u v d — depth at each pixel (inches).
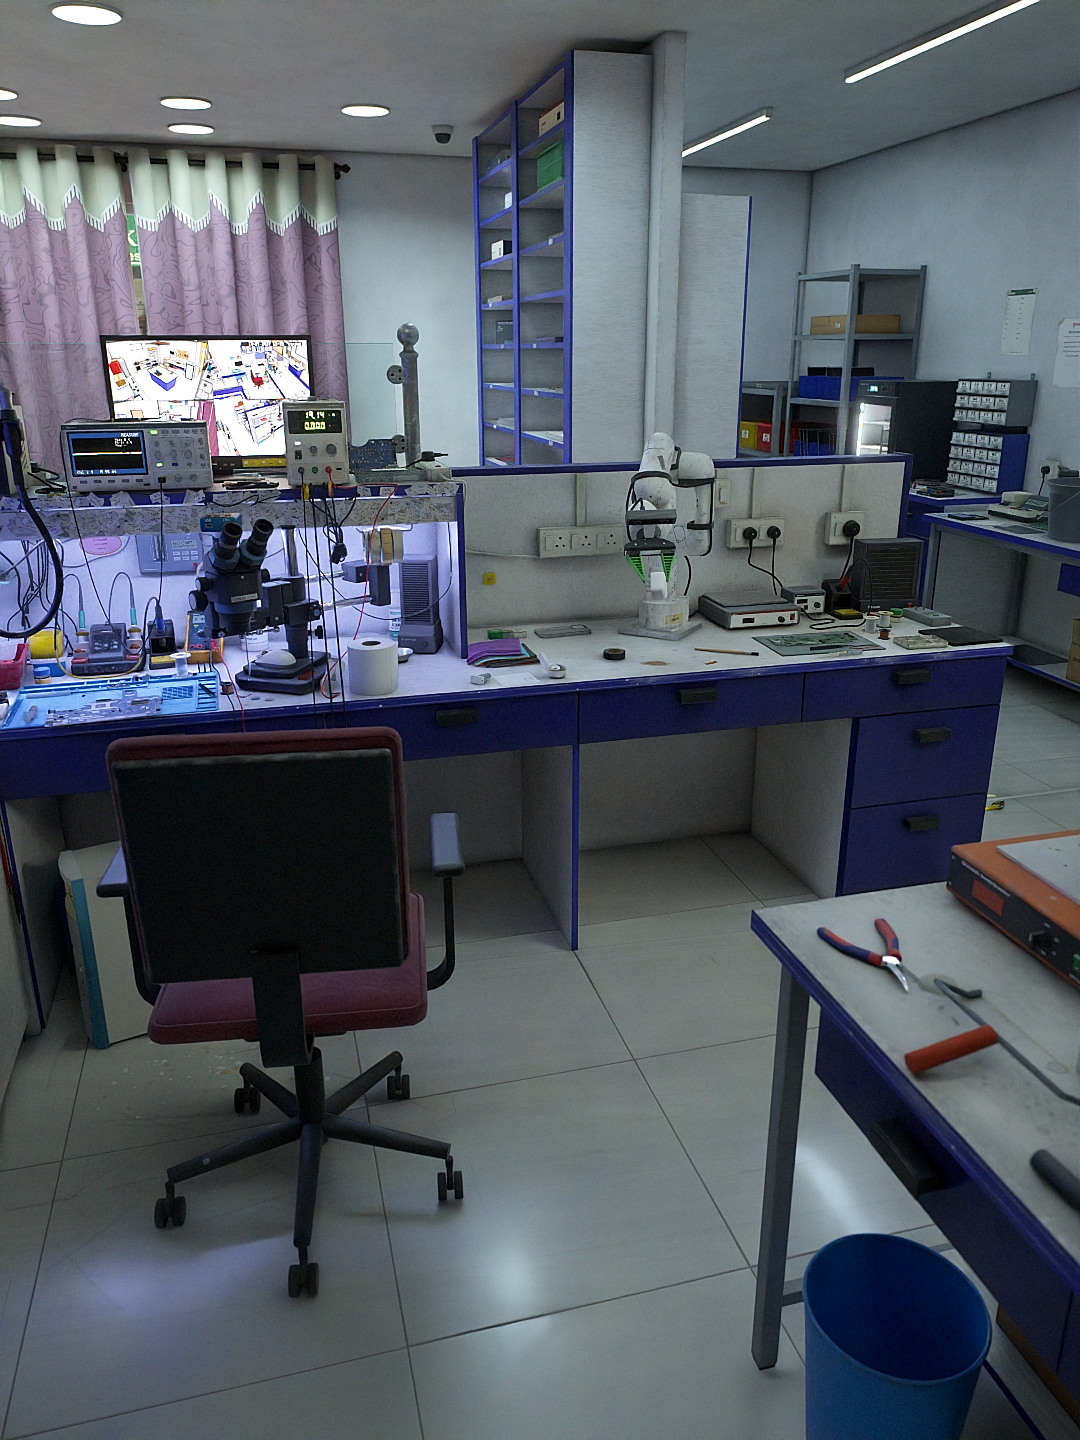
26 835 99.60
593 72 154.48
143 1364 66.98
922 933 55.03
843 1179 81.72
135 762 59.13
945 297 224.42
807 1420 60.89
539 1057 95.93
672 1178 81.90
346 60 165.83
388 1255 75.02
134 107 197.37
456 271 255.99
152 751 59.93
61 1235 76.76
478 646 110.06
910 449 222.44
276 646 114.83
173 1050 97.05
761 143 233.83
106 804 117.85
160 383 103.96
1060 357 194.46
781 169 267.76
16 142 225.25
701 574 127.89
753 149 240.82
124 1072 94.02
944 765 117.12
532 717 102.44
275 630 99.93
